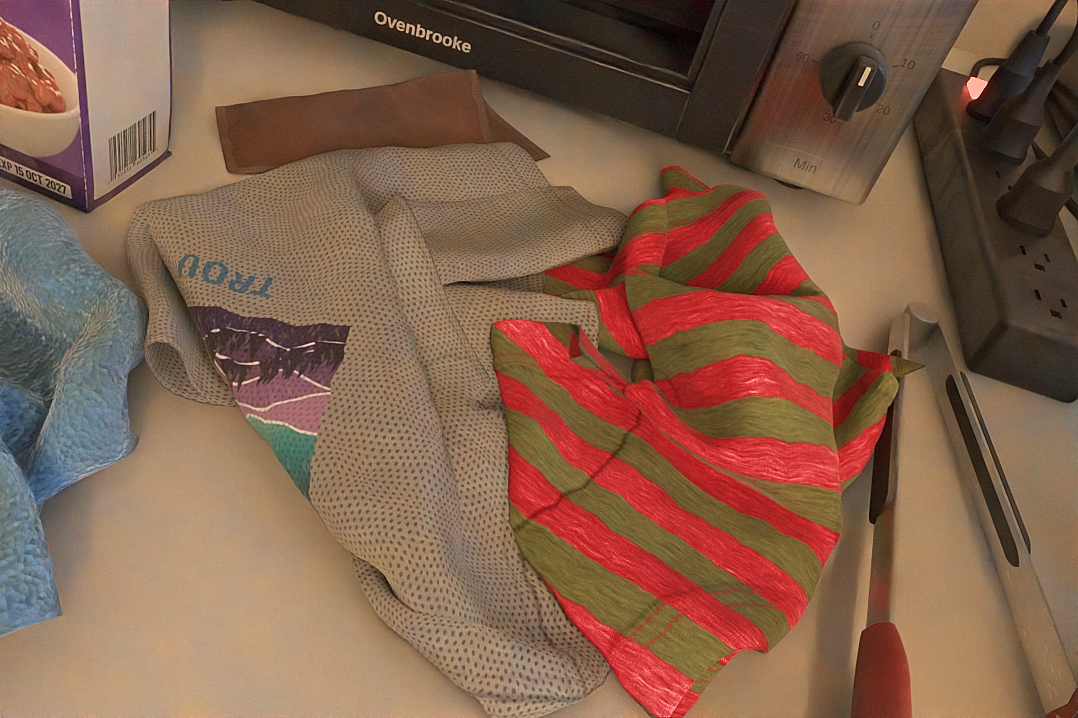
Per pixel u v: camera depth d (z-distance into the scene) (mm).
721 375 345
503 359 372
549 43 497
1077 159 480
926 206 574
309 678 272
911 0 445
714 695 298
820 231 522
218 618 278
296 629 282
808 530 334
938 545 369
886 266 512
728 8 463
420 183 449
